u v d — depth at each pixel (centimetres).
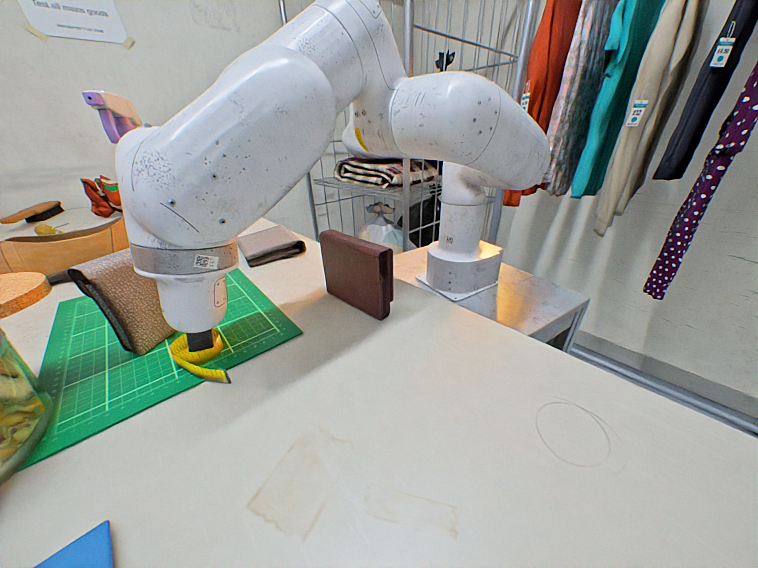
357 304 35.4
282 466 19.4
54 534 16.5
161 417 23.0
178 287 22.2
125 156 17.8
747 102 60.2
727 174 96.7
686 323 118.0
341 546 15.6
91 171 93.5
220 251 23.3
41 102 82.4
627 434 20.7
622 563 14.7
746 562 14.7
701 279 110.1
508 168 33.1
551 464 19.0
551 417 22.1
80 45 83.8
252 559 15.2
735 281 104.0
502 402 23.4
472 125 25.8
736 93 89.9
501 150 29.9
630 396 23.6
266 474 19.0
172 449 20.7
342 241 33.0
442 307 36.0
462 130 25.9
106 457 20.3
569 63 76.3
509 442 20.4
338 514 16.9
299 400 24.1
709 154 93.0
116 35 87.6
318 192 153.7
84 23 82.8
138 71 93.4
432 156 29.7
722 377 115.9
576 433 20.9
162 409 23.7
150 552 15.6
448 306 36.1
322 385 25.4
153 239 20.6
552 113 84.4
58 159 88.0
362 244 31.6
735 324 107.9
